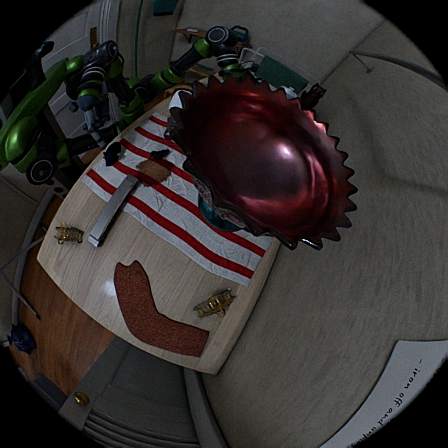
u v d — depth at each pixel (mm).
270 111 230
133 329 243
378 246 147
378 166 190
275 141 272
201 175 114
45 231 725
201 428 114
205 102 165
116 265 270
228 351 292
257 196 263
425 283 59
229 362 272
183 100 128
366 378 56
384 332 78
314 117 209
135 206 315
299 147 258
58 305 641
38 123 131
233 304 329
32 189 545
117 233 290
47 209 783
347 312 142
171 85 387
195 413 168
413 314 56
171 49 959
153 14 348
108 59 141
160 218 328
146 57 822
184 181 367
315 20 324
